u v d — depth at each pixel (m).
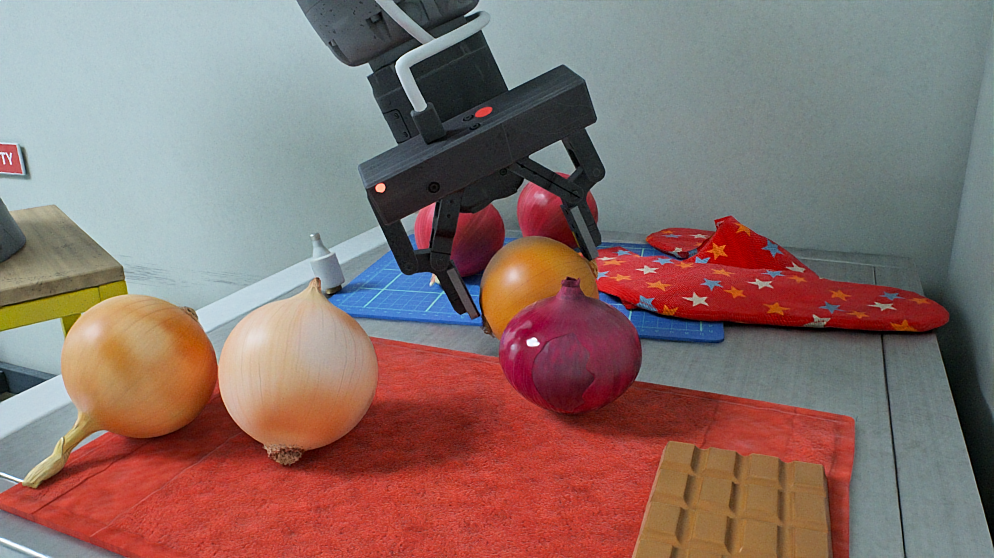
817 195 0.715
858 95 0.674
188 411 0.381
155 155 1.048
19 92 1.123
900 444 0.381
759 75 0.703
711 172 0.748
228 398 0.356
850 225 0.711
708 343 0.506
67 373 0.364
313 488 0.351
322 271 0.601
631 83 0.753
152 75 1.005
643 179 0.779
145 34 0.988
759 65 0.700
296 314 0.357
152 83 1.009
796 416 0.403
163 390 0.365
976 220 0.590
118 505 0.341
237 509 0.337
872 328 0.513
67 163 1.128
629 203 0.793
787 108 0.702
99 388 0.357
